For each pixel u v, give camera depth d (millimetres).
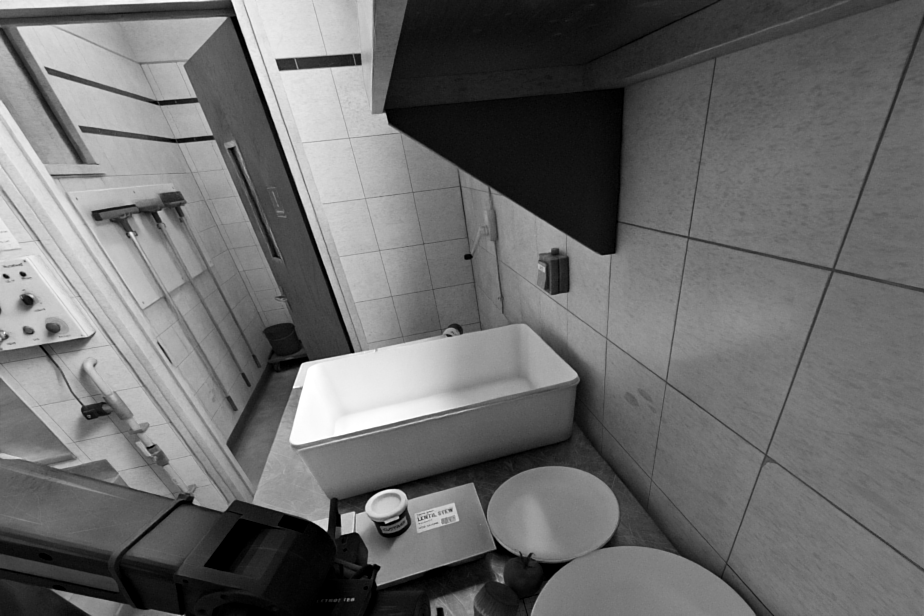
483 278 1763
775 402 431
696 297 509
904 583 347
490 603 540
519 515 756
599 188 602
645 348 651
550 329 1074
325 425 1008
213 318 3057
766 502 479
